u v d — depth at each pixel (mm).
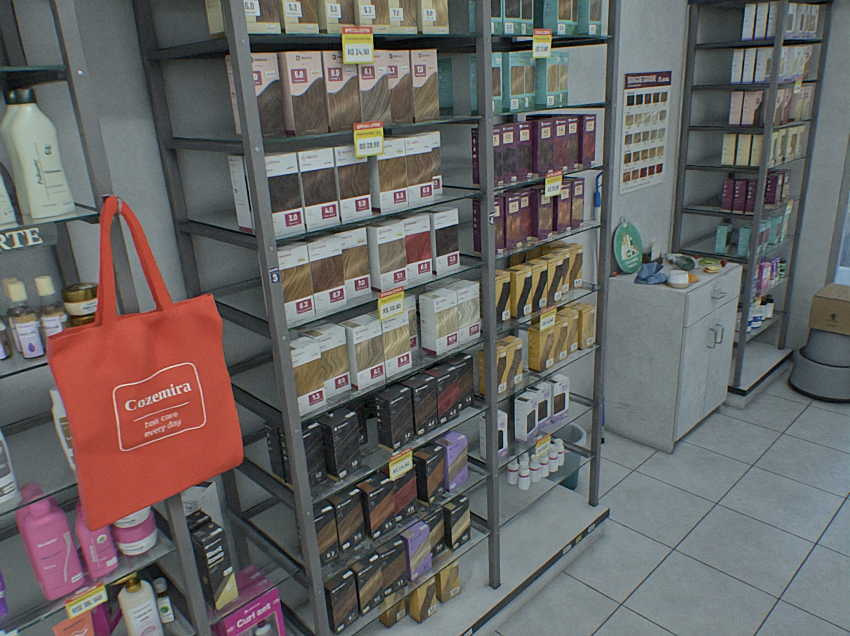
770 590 2412
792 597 2374
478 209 1920
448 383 1943
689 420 3322
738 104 3284
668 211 3626
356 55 1434
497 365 2092
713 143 3812
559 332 2309
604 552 2656
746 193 3401
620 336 3320
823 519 2768
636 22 2999
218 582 1582
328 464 1722
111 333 1202
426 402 1894
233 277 1844
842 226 3847
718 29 3550
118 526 1398
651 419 3326
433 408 1922
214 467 1410
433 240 1772
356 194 1551
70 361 1164
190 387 1323
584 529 2600
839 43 3586
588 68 2817
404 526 2026
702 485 3043
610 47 2114
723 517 2819
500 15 1755
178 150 1658
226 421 1407
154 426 1294
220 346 1381
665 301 3084
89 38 1462
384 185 1603
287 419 1523
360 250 1632
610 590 2459
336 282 1570
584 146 2160
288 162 1408
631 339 3278
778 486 3002
